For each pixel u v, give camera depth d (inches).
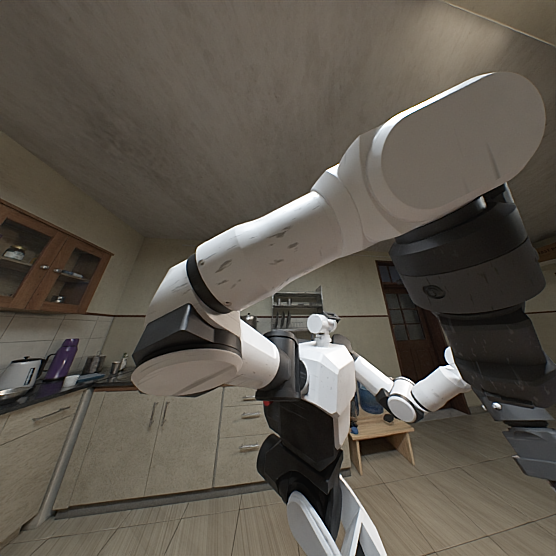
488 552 30.31
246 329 8.39
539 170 52.62
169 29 26.65
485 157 3.01
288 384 11.98
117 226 72.57
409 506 39.18
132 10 24.81
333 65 31.07
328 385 14.51
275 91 34.60
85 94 33.86
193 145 44.75
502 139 2.98
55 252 43.82
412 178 3.03
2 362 40.77
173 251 88.47
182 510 38.94
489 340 4.52
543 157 48.41
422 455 55.12
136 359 3.63
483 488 42.77
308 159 49.47
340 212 3.84
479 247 3.87
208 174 53.59
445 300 4.82
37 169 46.22
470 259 4.03
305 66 31.16
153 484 40.24
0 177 39.68
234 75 32.13
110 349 67.29
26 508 33.35
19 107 35.33
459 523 35.22
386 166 3.00
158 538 33.39
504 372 4.36
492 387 4.46
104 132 40.81
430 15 25.73
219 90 34.20
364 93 35.03
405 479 46.45
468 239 3.91
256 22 26.29
